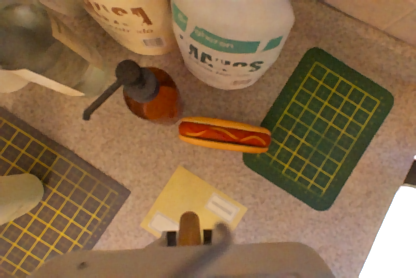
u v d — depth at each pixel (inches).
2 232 13.73
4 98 14.00
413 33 12.20
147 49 13.19
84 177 13.93
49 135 14.03
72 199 13.88
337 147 14.41
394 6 11.24
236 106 14.40
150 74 8.87
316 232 14.37
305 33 14.62
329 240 14.39
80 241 13.85
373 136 14.49
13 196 11.69
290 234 14.32
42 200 13.83
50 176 13.87
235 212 14.17
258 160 14.25
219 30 7.41
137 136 14.18
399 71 14.12
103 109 14.15
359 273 14.40
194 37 8.62
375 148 14.60
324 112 14.44
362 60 14.64
